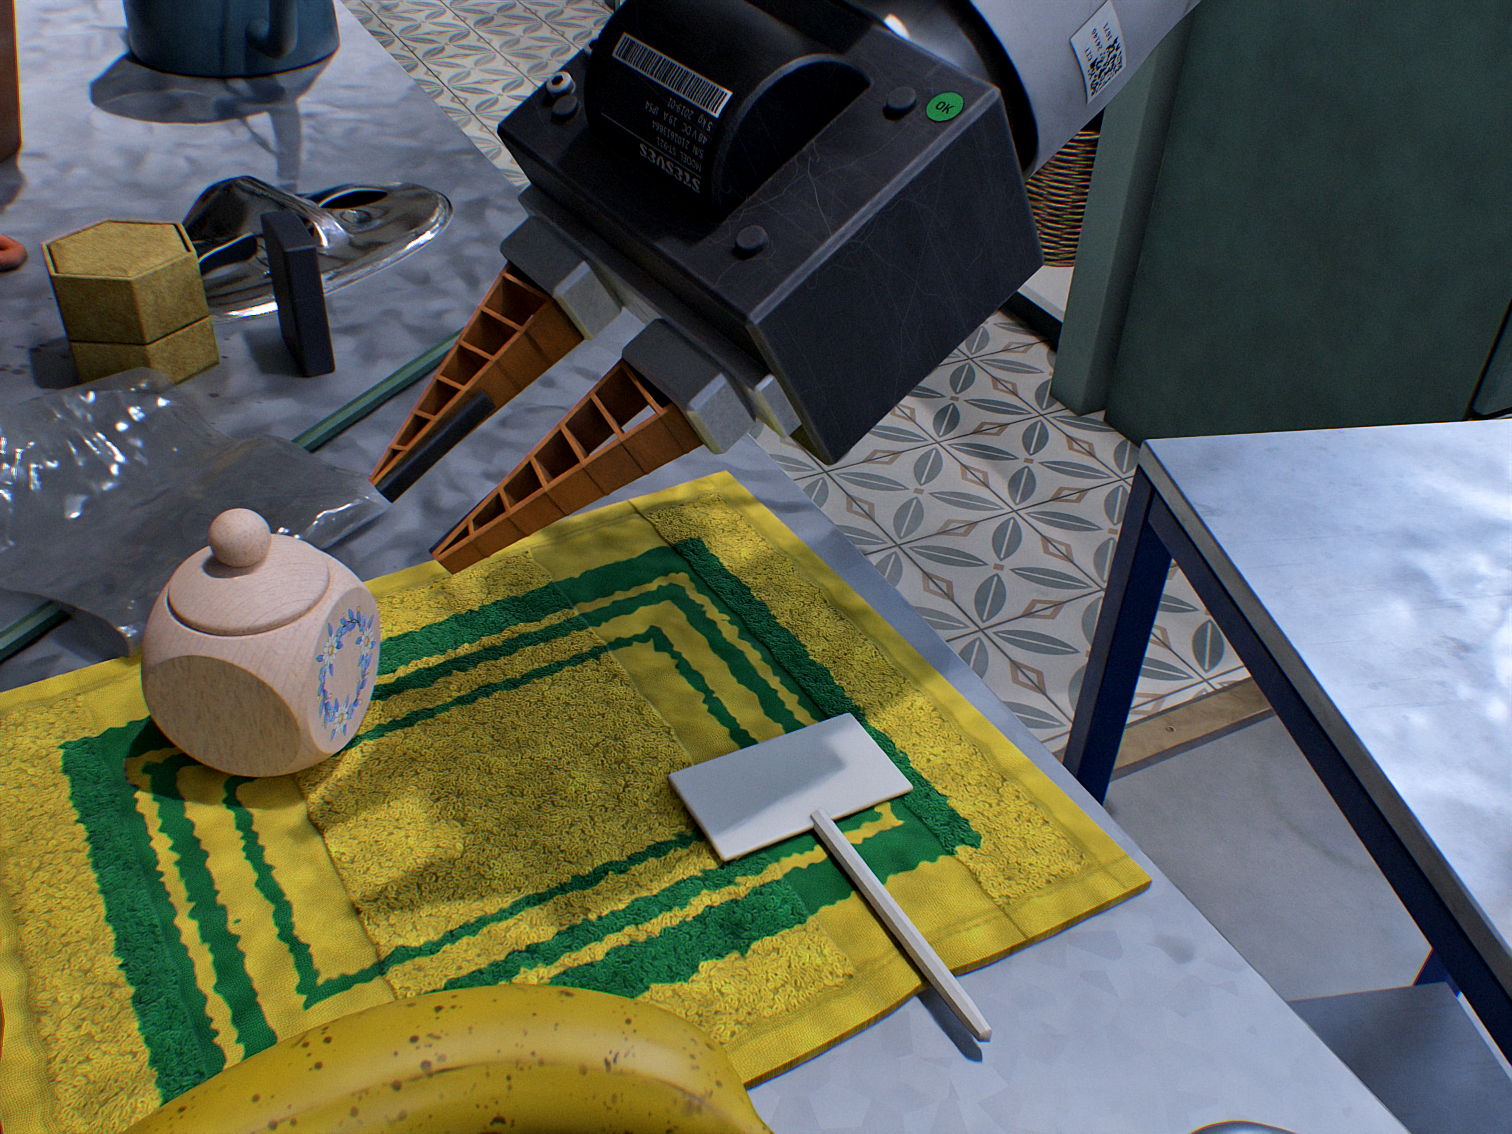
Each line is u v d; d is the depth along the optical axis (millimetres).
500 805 379
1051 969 350
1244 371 1935
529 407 551
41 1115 302
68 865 356
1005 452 2146
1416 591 697
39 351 568
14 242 634
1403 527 741
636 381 291
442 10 3797
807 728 404
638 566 465
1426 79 1578
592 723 405
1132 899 368
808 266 264
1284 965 1405
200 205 646
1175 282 2010
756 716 411
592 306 318
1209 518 740
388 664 421
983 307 306
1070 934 358
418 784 383
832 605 454
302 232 538
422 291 625
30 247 642
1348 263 1735
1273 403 1903
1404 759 601
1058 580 1895
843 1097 319
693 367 285
